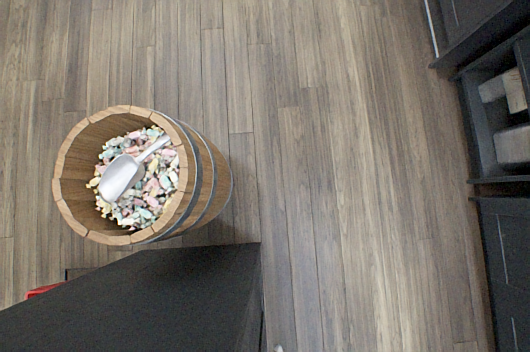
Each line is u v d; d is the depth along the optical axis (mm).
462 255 1015
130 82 1104
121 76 1108
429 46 1133
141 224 580
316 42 1131
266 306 989
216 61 1118
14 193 1040
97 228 514
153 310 431
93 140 567
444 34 1062
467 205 1041
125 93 1098
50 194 1040
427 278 1003
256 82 1105
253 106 1091
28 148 1065
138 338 341
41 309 454
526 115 989
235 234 1024
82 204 541
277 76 1109
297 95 1098
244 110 1089
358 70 1115
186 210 519
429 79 1112
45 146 1066
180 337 339
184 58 1119
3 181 1046
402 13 1154
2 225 1022
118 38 1132
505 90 1000
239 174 1054
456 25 922
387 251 1017
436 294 995
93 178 613
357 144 1072
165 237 557
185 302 459
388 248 1018
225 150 1067
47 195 1039
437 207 1040
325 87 1103
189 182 501
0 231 1019
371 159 1064
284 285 999
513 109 973
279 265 1009
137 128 667
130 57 1120
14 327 386
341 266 1009
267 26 1140
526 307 784
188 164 499
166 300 473
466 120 1065
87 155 573
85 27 1140
